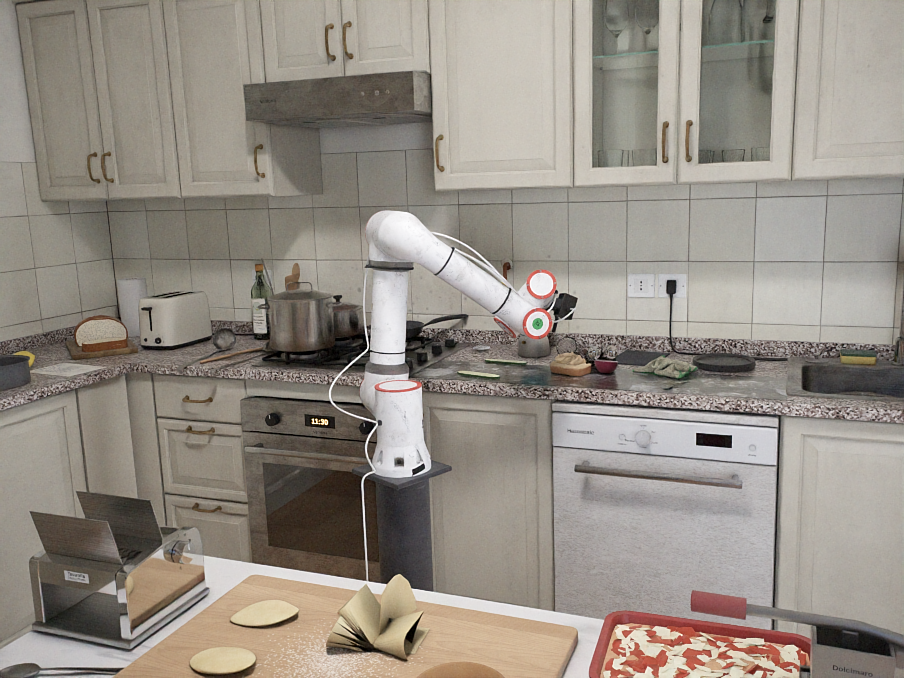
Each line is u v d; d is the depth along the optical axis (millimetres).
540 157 2548
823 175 2274
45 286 3344
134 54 3019
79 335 3183
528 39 2498
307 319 2771
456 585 2655
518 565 2562
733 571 2279
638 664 1193
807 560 2248
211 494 2951
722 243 2725
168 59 2970
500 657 1277
